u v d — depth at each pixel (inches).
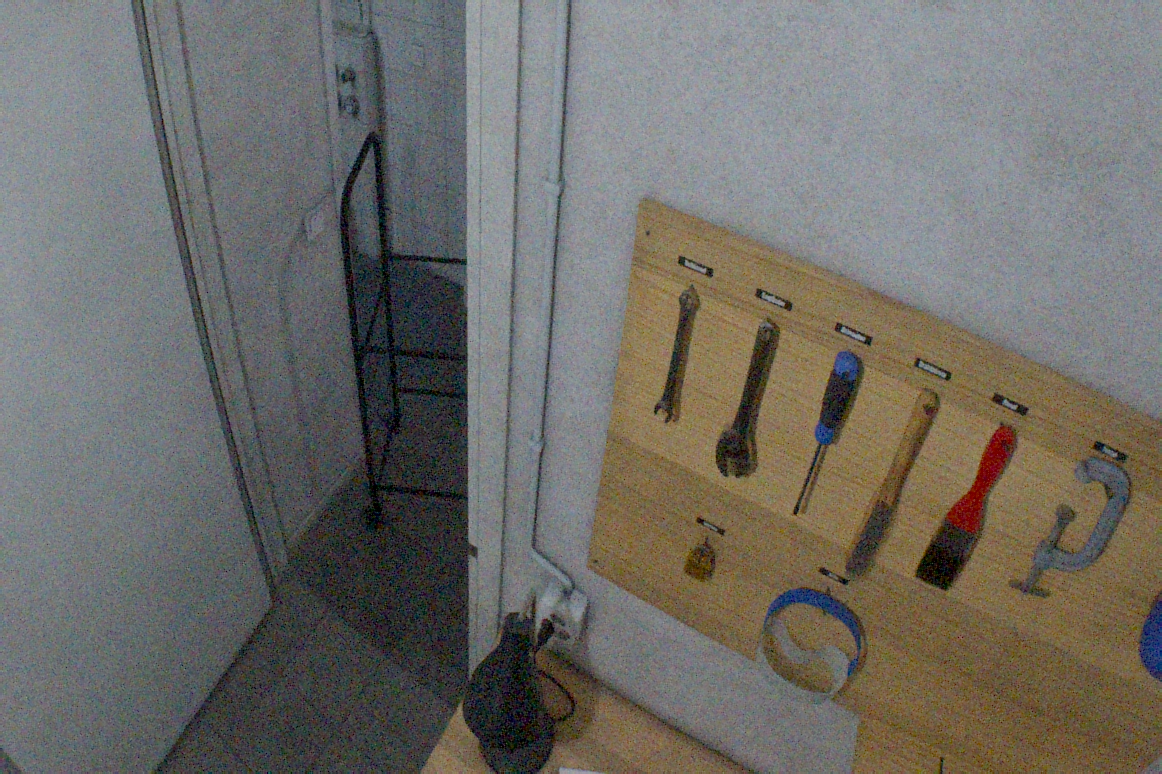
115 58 52.37
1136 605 21.34
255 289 81.72
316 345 95.94
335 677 86.26
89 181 52.64
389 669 87.44
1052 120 19.12
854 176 25.31
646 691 48.36
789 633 36.24
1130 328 19.17
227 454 78.11
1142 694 22.11
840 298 27.04
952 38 20.71
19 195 46.28
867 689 34.00
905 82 22.53
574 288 37.15
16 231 46.62
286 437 94.38
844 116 24.67
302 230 87.24
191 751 76.70
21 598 51.90
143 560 67.13
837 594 32.96
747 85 26.85
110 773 65.82
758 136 27.42
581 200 34.56
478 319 42.13
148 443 65.29
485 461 47.60
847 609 32.88
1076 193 19.30
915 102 22.54
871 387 27.53
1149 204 17.36
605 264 35.23
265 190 79.20
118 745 66.69
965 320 24.14
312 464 101.90
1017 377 22.70
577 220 35.21
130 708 68.01
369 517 103.44
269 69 74.73
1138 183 17.46
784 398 30.74
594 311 36.92
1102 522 20.76
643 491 39.07
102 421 58.87
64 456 55.01
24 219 47.14
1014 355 22.85
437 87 133.98
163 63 59.18
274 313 86.04
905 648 31.23
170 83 60.54
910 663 31.34
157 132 60.61
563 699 50.49
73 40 47.97
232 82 70.22
